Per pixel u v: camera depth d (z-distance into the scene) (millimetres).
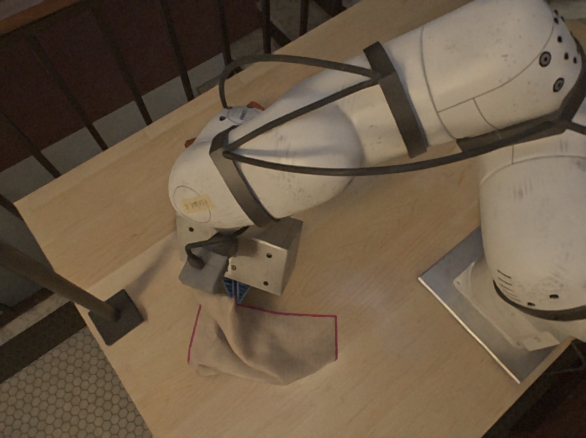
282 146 277
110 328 616
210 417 581
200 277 388
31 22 694
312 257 677
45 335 1358
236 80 824
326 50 858
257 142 286
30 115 2144
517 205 272
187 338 623
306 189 287
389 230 697
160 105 2661
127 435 1244
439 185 733
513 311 569
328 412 585
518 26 229
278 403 589
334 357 608
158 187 726
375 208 714
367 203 717
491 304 603
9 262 376
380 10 906
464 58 241
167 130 774
